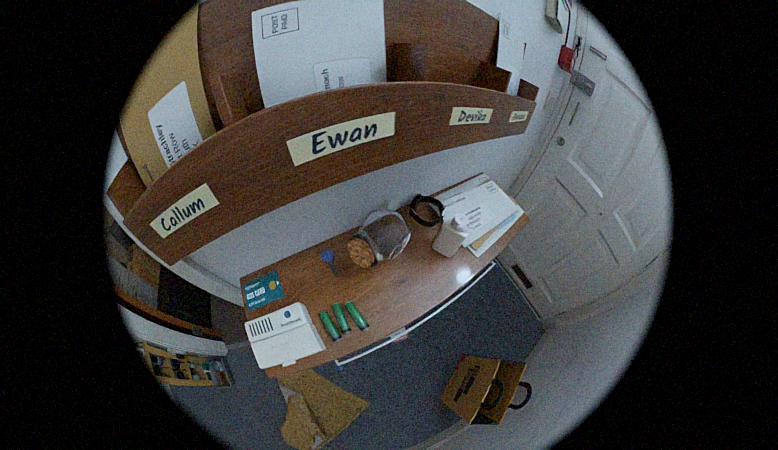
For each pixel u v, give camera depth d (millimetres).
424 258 305
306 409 461
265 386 543
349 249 249
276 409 445
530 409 244
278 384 582
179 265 126
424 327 917
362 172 161
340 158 137
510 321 895
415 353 815
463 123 177
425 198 363
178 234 77
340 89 94
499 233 340
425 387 671
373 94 108
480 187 413
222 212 101
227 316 779
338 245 313
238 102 81
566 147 492
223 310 796
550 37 146
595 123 299
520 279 1003
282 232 247
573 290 596
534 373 490
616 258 311
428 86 122
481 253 310
